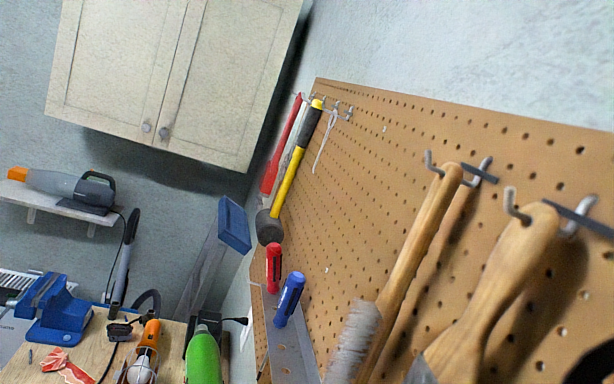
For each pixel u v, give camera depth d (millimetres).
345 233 580
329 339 530
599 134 241
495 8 422
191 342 707
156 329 1170
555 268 244
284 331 643
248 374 984
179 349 1219
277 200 839
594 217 229
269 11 1440
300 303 683
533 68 344
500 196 305
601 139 239
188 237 1984
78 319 1103
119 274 1640
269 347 592
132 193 1865
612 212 221
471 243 321
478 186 338
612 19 284
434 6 563
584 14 308
